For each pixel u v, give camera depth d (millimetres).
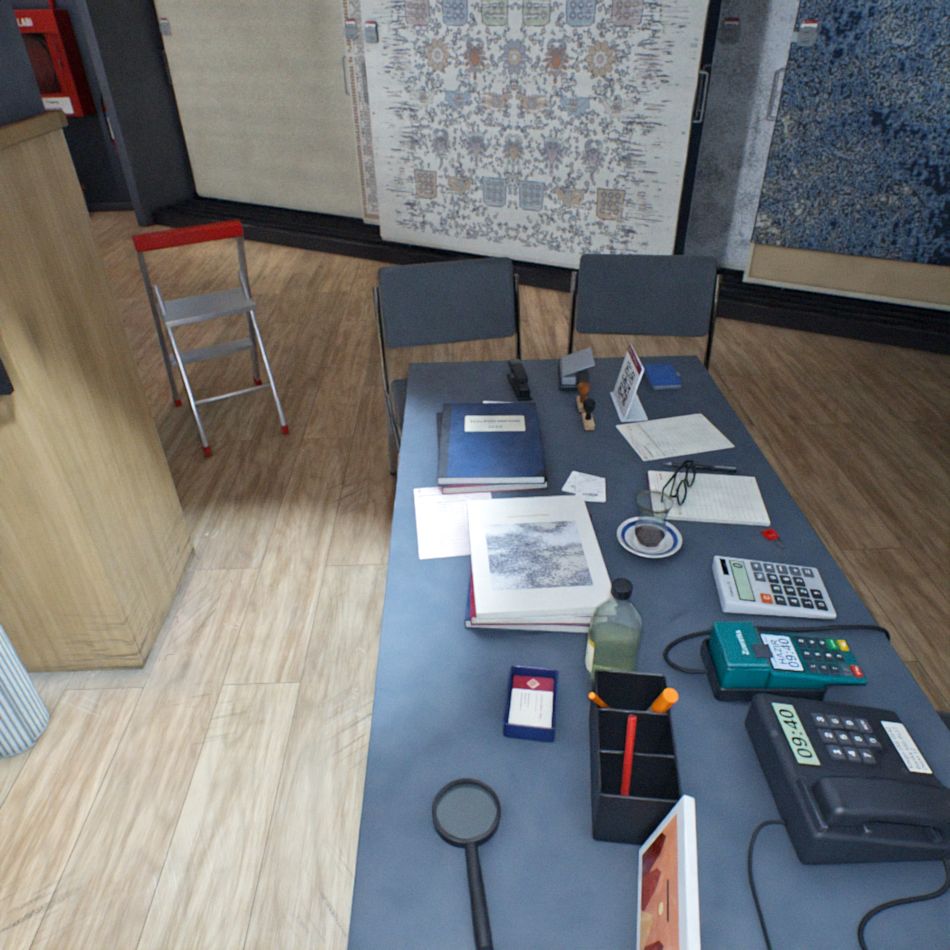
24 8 5374
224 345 3174
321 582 2282
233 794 1684
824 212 3732
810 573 1167
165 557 2170
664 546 1245
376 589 2251
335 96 4959
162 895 1498
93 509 1758
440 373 1830
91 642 1934
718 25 3703
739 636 984
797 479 2709
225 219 5516
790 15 3540
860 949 728
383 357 2419
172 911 1472
